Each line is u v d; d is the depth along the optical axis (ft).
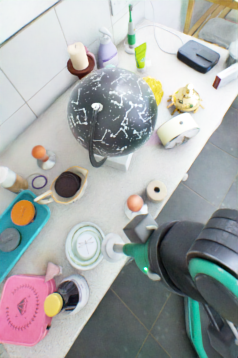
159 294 3.691
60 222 1.950
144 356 3.348
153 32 3.091
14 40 1.864
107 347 3.451
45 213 1.992
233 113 5.250
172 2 3.798
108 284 1.672
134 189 2.014
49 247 1.857
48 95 2.521
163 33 3.053
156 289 3.730
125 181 2.064
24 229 1.947
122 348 3.423
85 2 2.258
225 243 0.602
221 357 2.700
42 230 1.935
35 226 1.948
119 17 2.816
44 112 2.598
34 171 2.238
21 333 1.473
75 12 2.223
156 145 2.210
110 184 2.068
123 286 3.811
